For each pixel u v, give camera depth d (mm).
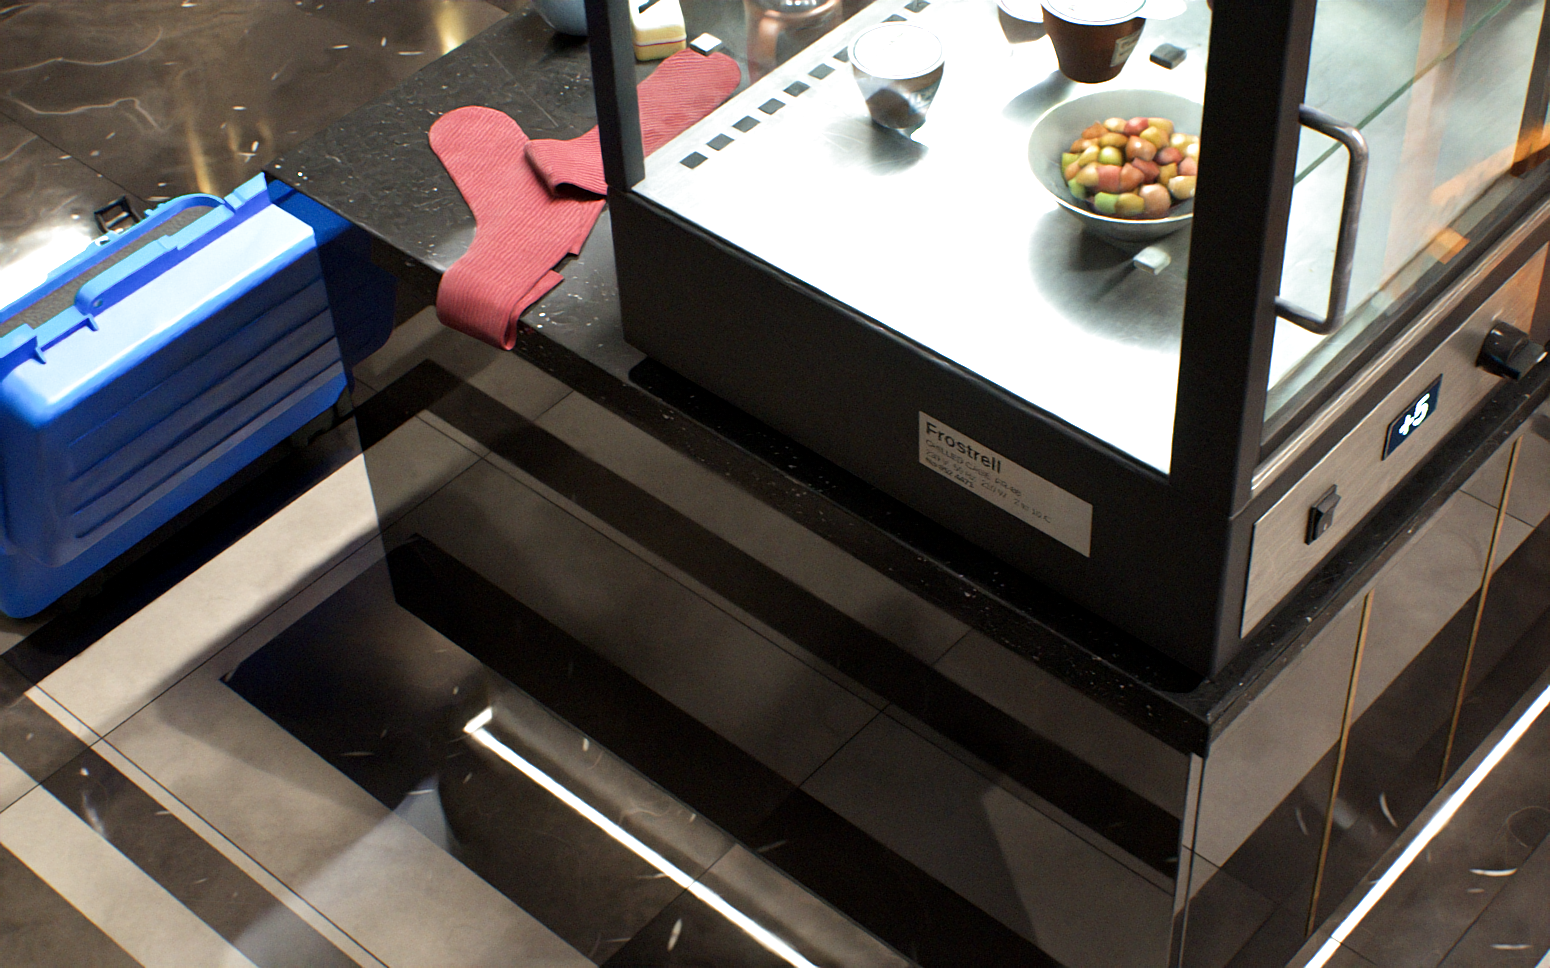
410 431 2313
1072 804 1895
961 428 1716
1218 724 1690
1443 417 1799
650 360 1967
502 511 2276
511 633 2412
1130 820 1852
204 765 2549
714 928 2379
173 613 2704
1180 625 1673
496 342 2016
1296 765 1953
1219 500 1572
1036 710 1855
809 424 1843
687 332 1887
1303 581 1736
